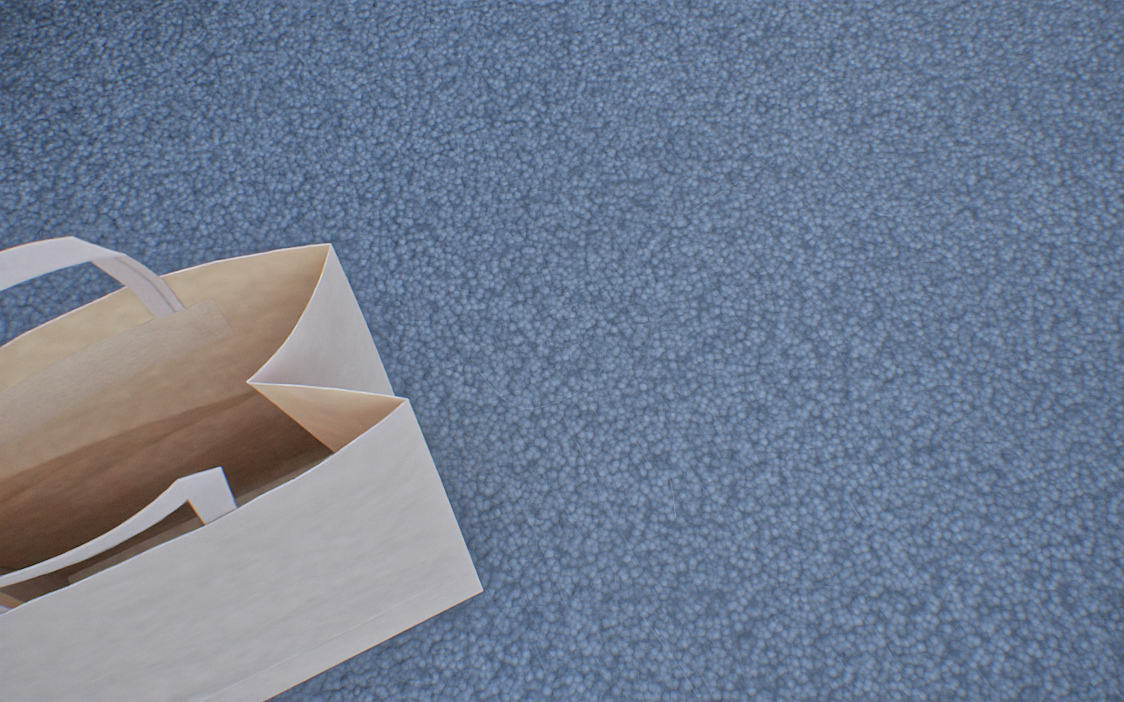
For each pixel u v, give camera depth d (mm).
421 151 1071
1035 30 1120
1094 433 943
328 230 1037
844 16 1131
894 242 1022
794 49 1115
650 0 1143
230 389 695
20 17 1147
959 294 999
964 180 1048
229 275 565
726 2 1141
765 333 986
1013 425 947
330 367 607
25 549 776
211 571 553
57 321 537
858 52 1112
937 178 1050
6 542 741
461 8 1143
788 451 941
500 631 883
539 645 878
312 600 692
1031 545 904
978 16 1128
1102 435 942
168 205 1051
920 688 860
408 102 1095
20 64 1122
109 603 525
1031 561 899
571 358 979
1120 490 922
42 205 1053
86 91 1107
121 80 1112
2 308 1008
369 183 1057
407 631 884
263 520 525
